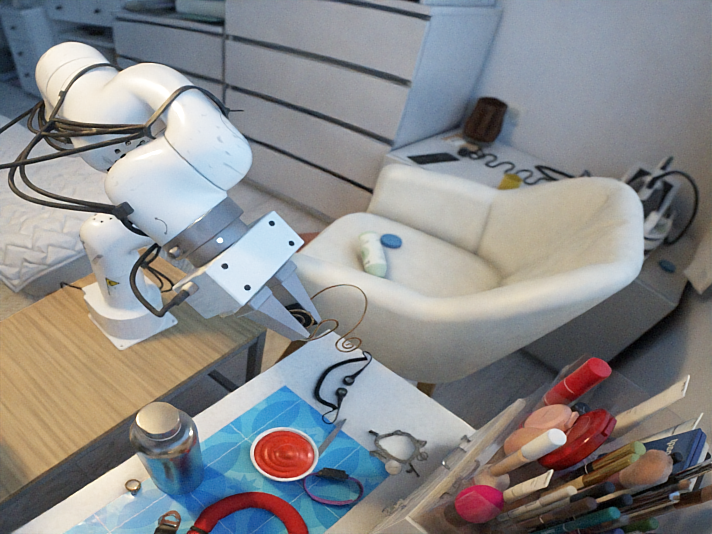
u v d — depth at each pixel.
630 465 0.259
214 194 0.349
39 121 0.468
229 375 1.365
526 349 1.396
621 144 1.133
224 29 1.441
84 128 0.351
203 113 0.312
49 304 0.904
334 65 1.259
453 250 1.055
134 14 1.666
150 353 0.825
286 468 0.579
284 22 1.242
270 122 1.620
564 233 0.805
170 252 0.362
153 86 0.322
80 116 0.359
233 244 0.364
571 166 1.313
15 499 0.680
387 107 1.232
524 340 0.688
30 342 0.842
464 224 1.020
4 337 0.850
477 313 0.644
